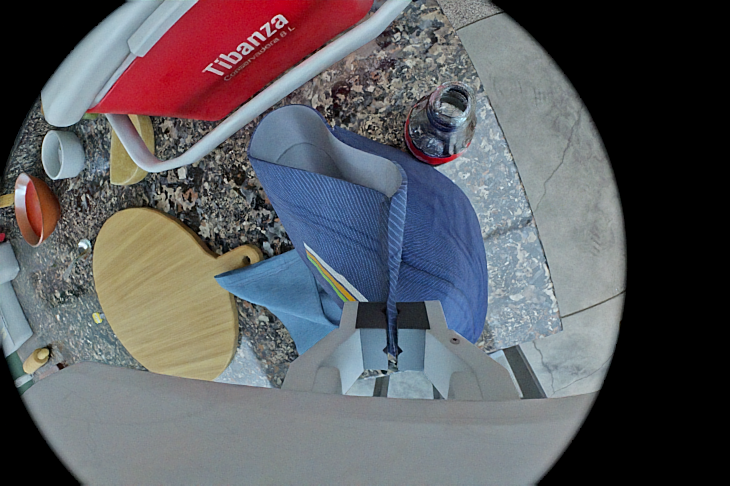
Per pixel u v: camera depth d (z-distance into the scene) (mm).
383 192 99
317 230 126
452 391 59
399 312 90
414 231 148
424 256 140
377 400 52
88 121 435
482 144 264
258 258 377
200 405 56
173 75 214
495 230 283
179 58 198
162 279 452
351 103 295
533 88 845
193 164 386
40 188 467
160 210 425
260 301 373
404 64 266
